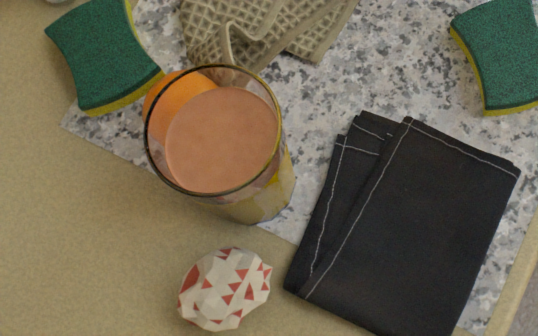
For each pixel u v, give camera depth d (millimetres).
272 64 698
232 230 648
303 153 668
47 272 643
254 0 705
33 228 656
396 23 707
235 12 701
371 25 707
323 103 683
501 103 647
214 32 669
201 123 560
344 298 608
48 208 661
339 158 657
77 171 672
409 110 677
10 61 711
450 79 686
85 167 673
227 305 579
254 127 558
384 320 601
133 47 679
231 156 551
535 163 656
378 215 638
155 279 637
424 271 620
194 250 644
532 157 658
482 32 670
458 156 653
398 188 645
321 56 695
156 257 643
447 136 662
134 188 664
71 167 673
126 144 677
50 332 626
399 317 604
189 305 585
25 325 628
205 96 567
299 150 669
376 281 619
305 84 690
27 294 637
